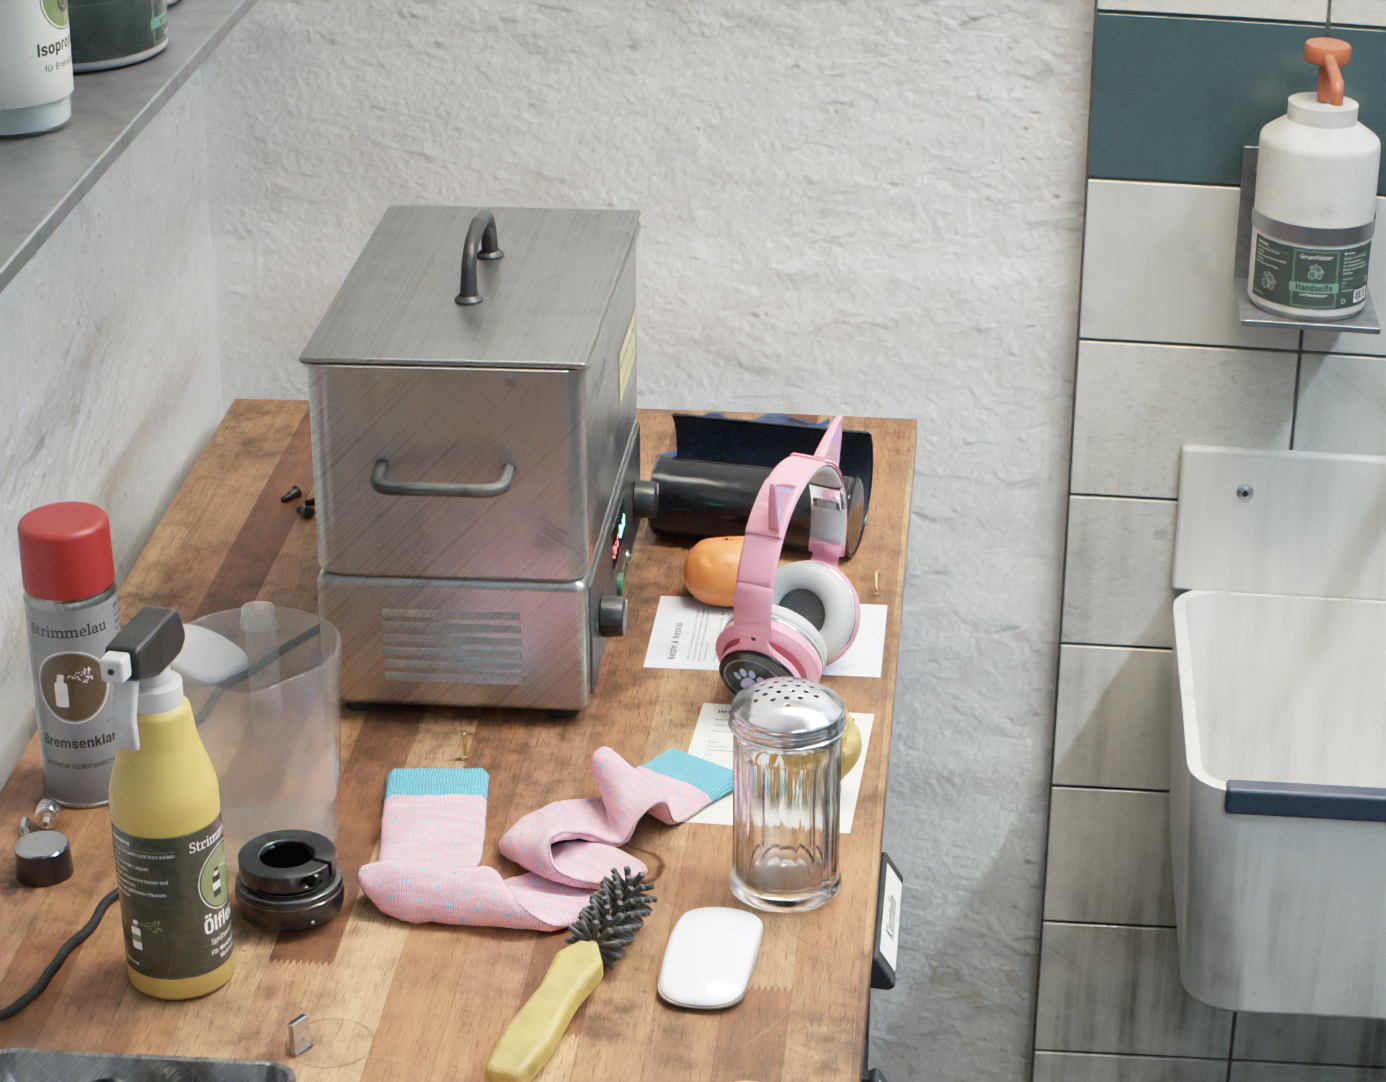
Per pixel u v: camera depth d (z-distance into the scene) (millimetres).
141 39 1846
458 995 1935
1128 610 2865
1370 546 2797
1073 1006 3107
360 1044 1887
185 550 2490
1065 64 2619
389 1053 1879
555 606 2180
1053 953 3074
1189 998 3093
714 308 2759
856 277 2737
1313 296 2570
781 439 2512
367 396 2100
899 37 2614
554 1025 1871
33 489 2299
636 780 2087
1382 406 2737
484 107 2668
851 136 2667
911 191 2691
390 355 2087
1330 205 2525
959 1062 3193
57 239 2279
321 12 2629
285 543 2502
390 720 2242
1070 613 2870
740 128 2668
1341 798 2505
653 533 2505
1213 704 2887
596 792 2156
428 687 2221
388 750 2203
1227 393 2740
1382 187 2624
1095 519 2817
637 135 2676
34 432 2262
